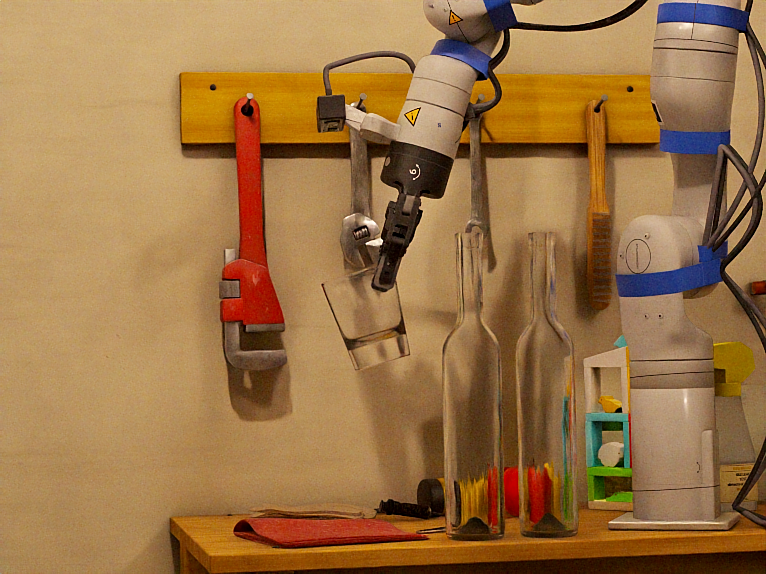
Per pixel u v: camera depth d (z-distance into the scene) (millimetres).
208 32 2443
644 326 2110
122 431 2404
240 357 2383
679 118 2106
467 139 2480
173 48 2434
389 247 2140
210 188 2436
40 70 2402
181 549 2384
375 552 1949
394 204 2184
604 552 1993
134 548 2401
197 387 2423
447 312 2486
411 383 2474
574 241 2521
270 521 2079
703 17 2085
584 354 2518
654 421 2099
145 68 2426
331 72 2470
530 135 2496
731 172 2565
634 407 2124
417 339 2478
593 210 2491
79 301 2400
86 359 2399
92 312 2403
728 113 2112
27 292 2389
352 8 2478
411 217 2134
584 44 2534
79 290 2401
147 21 2429
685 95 2091
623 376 2337
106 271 2408
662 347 2096
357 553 1945
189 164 2432
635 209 2538
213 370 2428
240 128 2406
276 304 2390
